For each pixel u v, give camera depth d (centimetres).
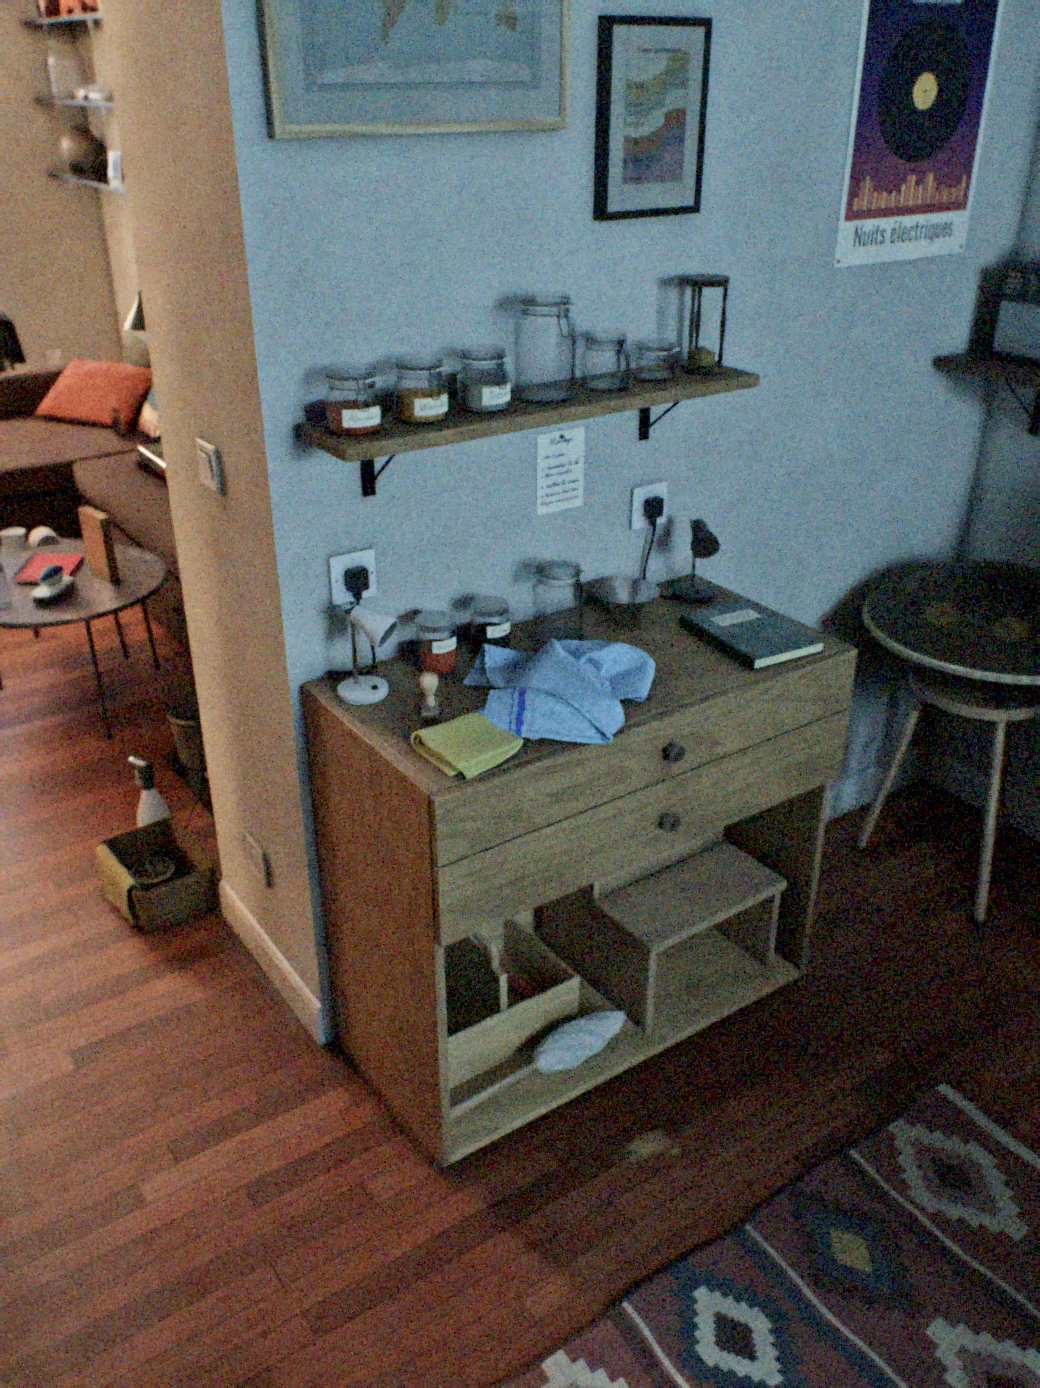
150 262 204.7
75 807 315.7
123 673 385.7
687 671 206.5
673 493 235.6
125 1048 238.0
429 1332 184.3
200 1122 221.2
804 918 243.3
